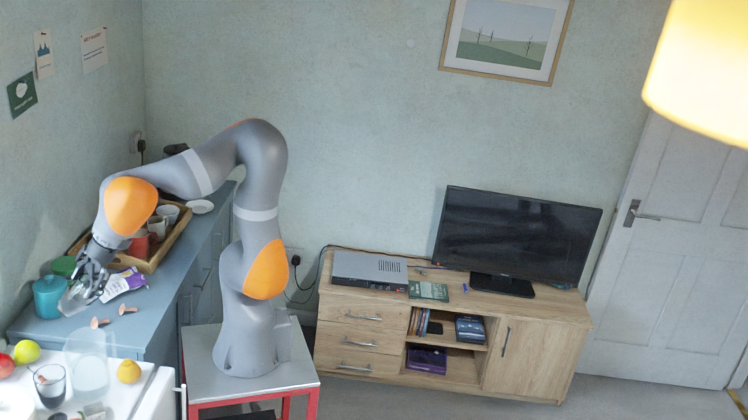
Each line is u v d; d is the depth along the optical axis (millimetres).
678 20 825
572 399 3257
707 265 3104
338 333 3009
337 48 2803
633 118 2894
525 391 3129
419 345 3284
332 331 3005
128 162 2842
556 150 2983
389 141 2998
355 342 2978
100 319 2053
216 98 2935
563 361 3031
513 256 3014
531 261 3017
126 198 1598
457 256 3043
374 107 2923
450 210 2934
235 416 2461
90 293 1701
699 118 794
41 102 2022
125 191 1599
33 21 1911
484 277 3133
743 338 3283
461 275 3148
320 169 3081
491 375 3090
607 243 3056
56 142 2155
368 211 3178
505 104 2889
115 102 2609
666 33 864
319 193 3142
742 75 745
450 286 3048
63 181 2244
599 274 3138
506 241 2980
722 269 3111
